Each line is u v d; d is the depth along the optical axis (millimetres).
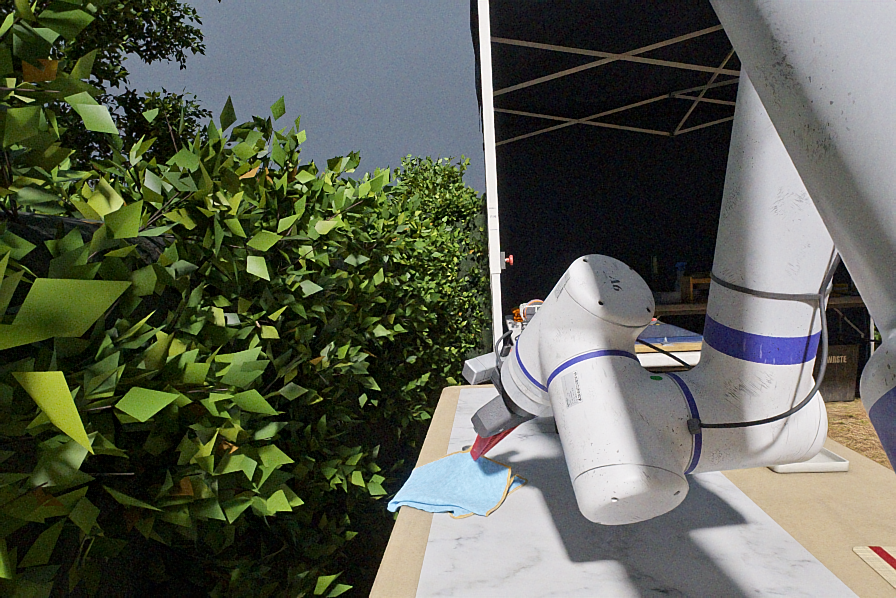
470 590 620
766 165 485
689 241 4750
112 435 572
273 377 1058
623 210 4774
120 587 608
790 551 666
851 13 194
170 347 555
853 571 620
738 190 511
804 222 485
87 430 397
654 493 506
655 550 684
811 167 219
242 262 913
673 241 4759
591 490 519
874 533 699
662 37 4054
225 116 693
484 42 1846
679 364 2005
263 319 1024
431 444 1136
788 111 227
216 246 681
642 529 738
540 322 642
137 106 15213
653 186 4746
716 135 4688
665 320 4799
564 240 4824
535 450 1066
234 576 669
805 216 483
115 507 606
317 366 1088
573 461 549
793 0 216
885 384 173
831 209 211
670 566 647
